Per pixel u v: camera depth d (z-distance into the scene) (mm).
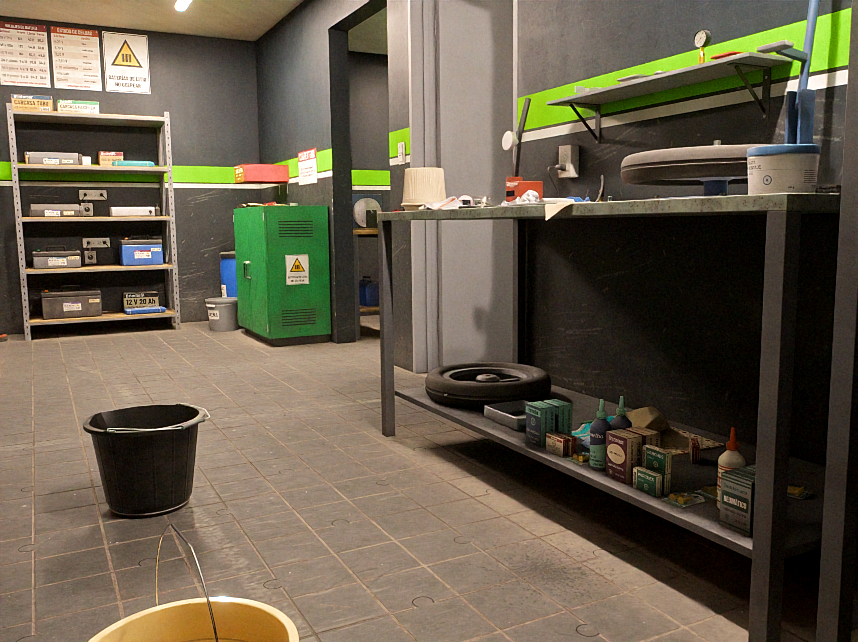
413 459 2627
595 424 1928
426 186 2626
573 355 2901
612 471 1869
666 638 1480
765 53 1801
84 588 1715
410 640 1484
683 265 2377
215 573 1782
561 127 2870
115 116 5643
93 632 1528
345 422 3133
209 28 6058
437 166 4061
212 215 6490
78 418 3252
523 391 2584
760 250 2121
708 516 1626
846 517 1288
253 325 5398
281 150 6046
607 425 1921
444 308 4133
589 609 1595
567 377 2944
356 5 4517
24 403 3545
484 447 2758
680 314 2402
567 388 2948
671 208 1531
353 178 7048
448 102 4012
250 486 2375
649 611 1583
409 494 2287
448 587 1701
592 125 2713
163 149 6251
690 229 2342
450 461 2603
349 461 2614
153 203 6259
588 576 1743
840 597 1305
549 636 1492
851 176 1233
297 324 5153
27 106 5457
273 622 1081
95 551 1911
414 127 3983
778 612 1406
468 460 2609
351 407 3388
